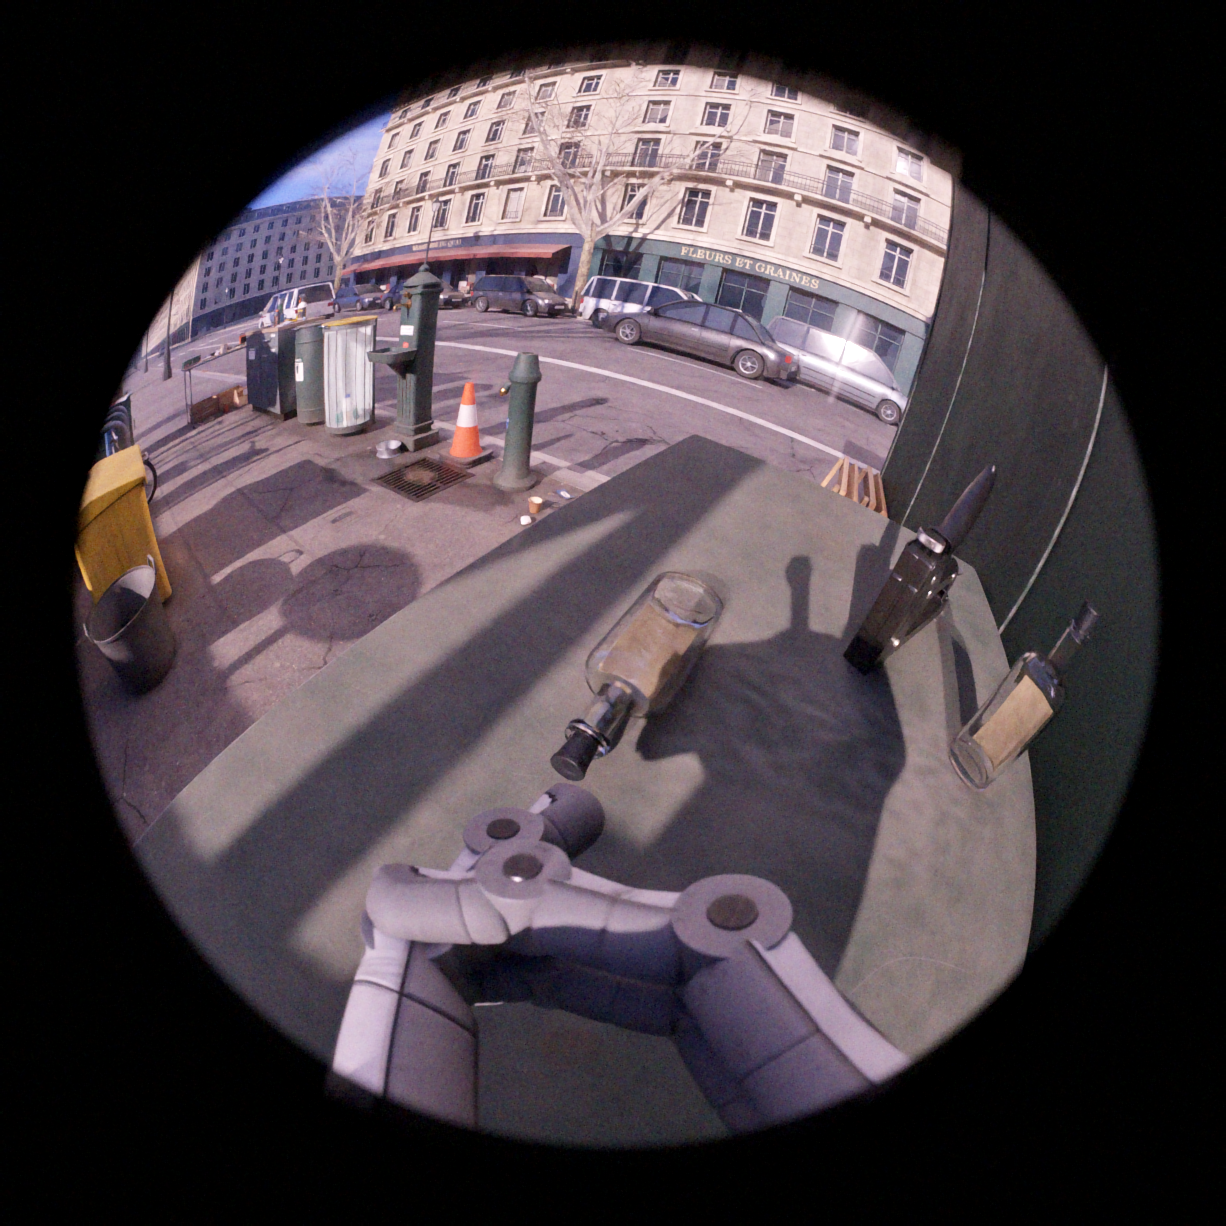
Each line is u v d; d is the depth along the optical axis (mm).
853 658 273
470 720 198
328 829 139
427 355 2325
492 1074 79
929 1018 90
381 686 201
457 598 260
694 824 177
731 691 241
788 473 551
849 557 398
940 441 844
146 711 851
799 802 191
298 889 114
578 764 166
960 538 236
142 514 943
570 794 105
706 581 318
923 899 147
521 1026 99
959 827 180
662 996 55
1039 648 276
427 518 2027
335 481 2191
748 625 288
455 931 55
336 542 1768
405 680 207
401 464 2445
